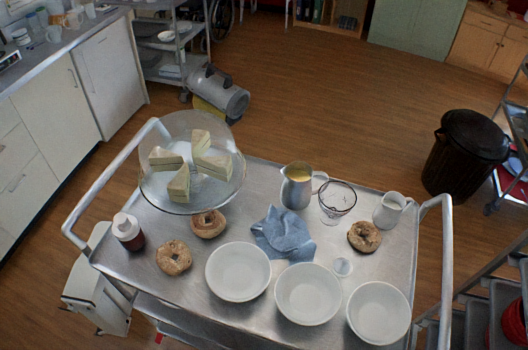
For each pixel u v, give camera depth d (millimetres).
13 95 1340
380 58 3375
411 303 688
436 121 2658
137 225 719
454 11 2936
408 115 2684
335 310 648
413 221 863
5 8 1555
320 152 2316
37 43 1604
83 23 1770
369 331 653
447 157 1821
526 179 1954
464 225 1928
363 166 2243
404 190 2110
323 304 693
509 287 877
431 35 3243
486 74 3364
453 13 2956
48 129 1648
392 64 3303
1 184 1398
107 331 1367
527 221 1955
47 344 1318
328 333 658
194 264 757
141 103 2536
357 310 684
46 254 1659
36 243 1699
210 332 957
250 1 4129
